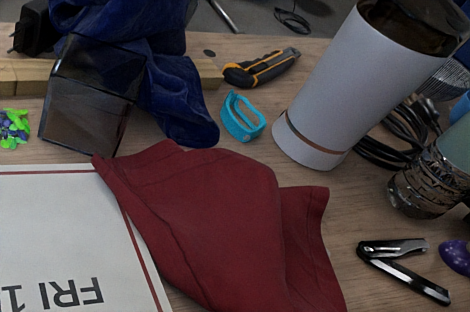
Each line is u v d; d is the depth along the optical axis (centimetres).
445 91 62.5
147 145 46.7
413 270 43.9
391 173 53.3
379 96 42.3
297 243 41.3
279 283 34.9
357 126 45.4
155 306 33.7
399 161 53.8
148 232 36.3
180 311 35.3
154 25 45.6
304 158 49.8
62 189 39.1
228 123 50.8
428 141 59.7
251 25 275.5
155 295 34.3
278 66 59.9
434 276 44.1
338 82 43.6
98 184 40.4
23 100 46.8
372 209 48.3
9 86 45.7
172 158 43.9
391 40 38.8
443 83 61.7
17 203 37.0
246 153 49.5
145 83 44.3
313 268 40.8
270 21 285.1
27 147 42.7
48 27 49.8
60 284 33.1
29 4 47.7
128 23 43.0
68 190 39.1
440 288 42.6
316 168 50.1
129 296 33.8
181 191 42.2
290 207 42.3
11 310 31.0
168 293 36.1
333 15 313.9
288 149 50.5
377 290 41.3
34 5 47.8
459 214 51.2
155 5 44.2
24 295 31.9
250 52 64.1
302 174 49.4
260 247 37.4
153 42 51.3
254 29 273.0
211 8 277.9
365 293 40.7
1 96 46.4
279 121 52.1
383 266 42.5
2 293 31.7
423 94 64.3
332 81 44.1
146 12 44.0
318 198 43.9
